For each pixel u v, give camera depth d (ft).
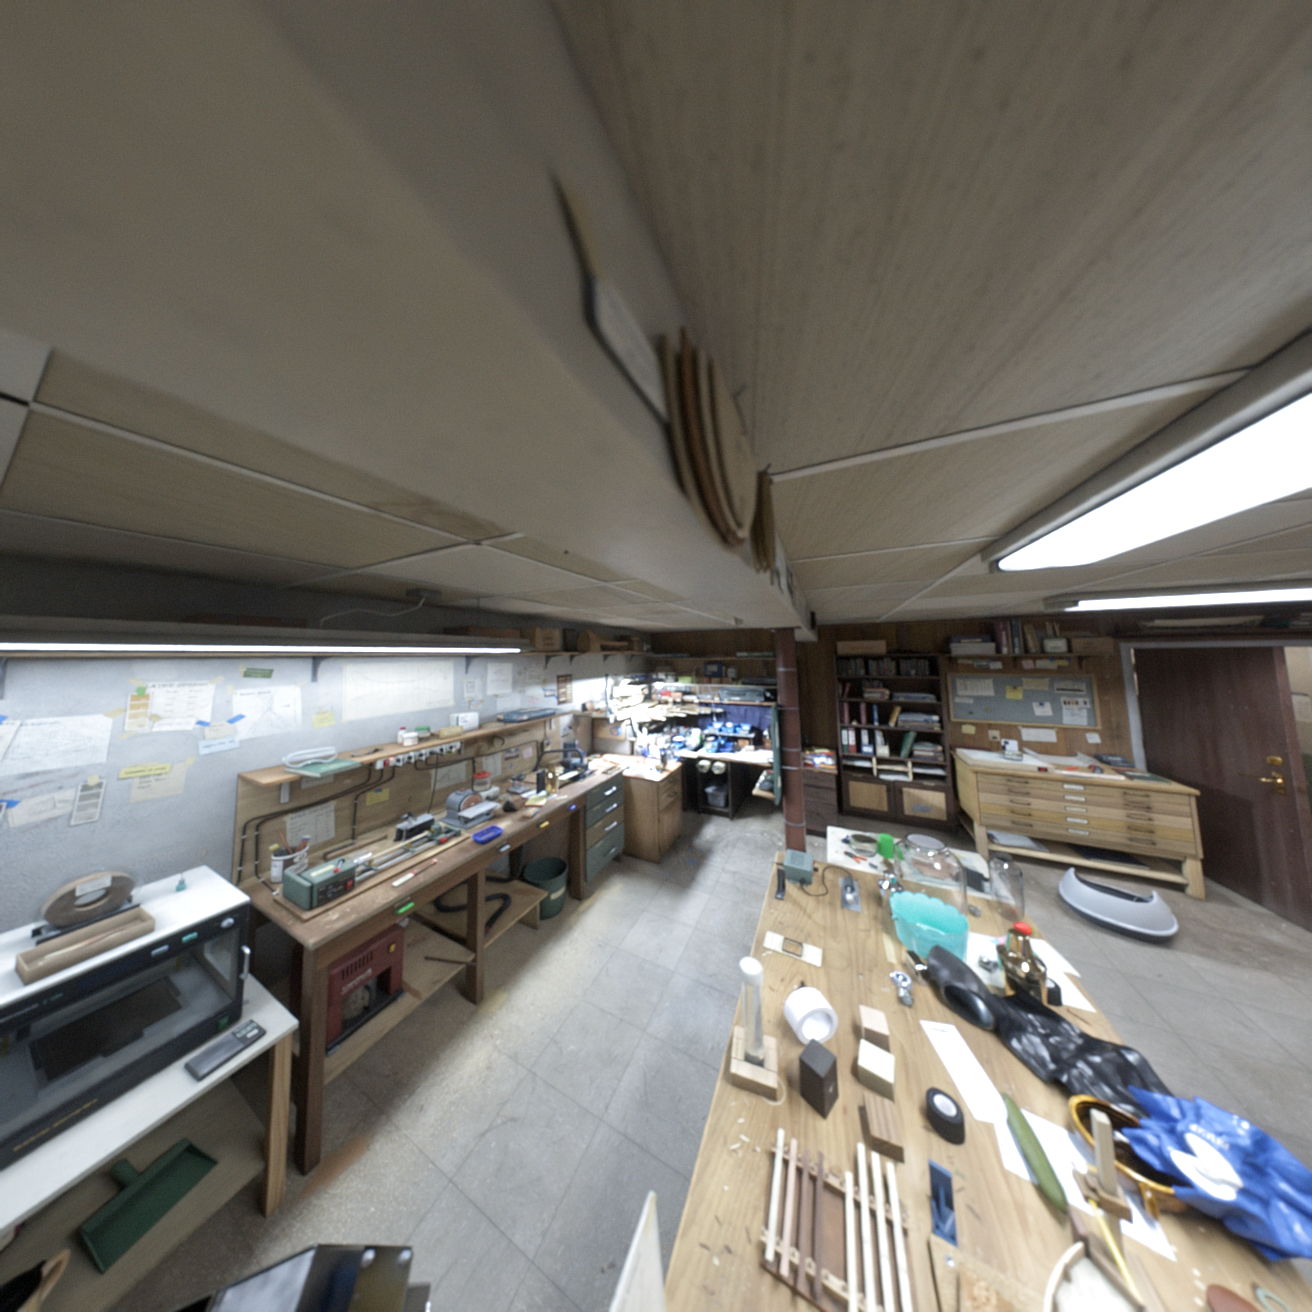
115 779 3.760
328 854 4.935
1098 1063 2.442
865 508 2.444
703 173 0.735
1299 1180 1.747
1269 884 6.695
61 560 3.480
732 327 1.082
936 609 8.271
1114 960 5.680
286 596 5.031
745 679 12.203
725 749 11.169
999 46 0.585
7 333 1.068
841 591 5.727
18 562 3.368
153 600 4.033
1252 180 0.756
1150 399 1.404
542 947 6.059
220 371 0.521
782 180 0.747
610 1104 3.928
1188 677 7.860
